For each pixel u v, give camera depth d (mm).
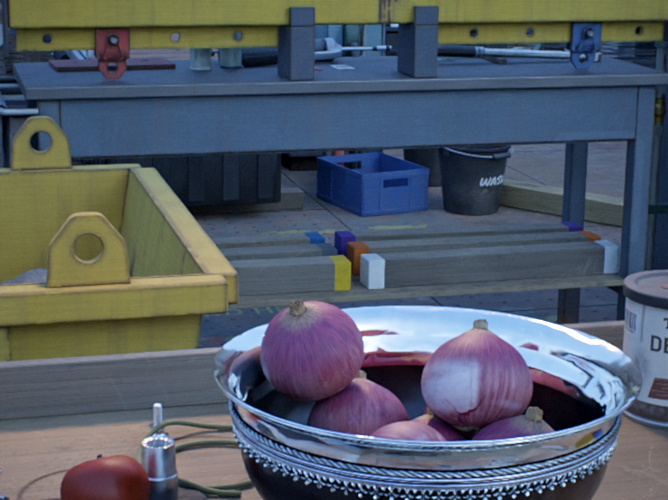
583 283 3940
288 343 1037
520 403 1001
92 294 2151
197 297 2192
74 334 2204
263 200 5707
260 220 5751
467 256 3898
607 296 4764
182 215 2621
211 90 3546
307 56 3603
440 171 5932
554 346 1107
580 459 938
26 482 1206
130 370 1362
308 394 1043
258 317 4484
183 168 5598
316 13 3604
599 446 958
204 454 1270
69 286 2155
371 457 907
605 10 3794
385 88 3656
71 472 1090
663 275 1397
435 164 6383
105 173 3025
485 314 1150
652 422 1346
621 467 1254
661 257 4379
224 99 3582
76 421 1342
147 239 2747
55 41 3503
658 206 4271
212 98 3574
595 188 6437
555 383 1098
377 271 3837
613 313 4576
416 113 3714
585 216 5802
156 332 2236
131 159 5534
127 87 3494
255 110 3608
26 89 3435
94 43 3527
